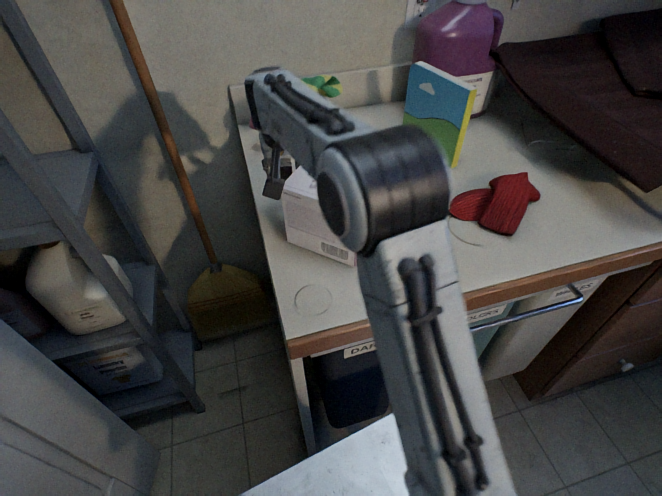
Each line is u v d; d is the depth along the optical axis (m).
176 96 0.841
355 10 0.824
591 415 1.304
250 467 1.198
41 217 0.683
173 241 1.121
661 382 1.383
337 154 0.200
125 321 0.969
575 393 1.355
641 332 1.050
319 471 0.578
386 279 0.205
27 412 0.696
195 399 1.235
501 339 0.984
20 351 0.682
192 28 0.760
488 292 0.567
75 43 0.724
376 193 0.190
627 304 0.892
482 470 0.219
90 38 0.725
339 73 0.891
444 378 0.217
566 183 0.745
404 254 0.204
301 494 0.558
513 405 1.326
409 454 0.255
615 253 0.622
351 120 0.245
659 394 1.354
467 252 0.621
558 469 1.194
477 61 0.810
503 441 1.247
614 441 1.249
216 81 0.843
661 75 0.756
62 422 0.783
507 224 0.639
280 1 0.772
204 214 1.085
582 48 0.898
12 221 0.676
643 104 0.709
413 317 0.203
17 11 0.642
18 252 1.000
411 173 0.197
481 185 0.742
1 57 0.708
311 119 0.261
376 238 0.201
